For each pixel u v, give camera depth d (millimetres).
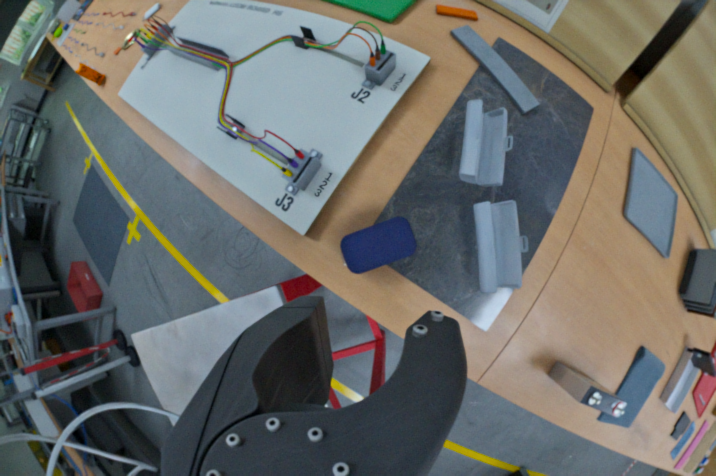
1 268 546
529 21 276
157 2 386
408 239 266
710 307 156
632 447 239
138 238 1333
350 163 301
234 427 55
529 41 289
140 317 1329
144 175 1337
